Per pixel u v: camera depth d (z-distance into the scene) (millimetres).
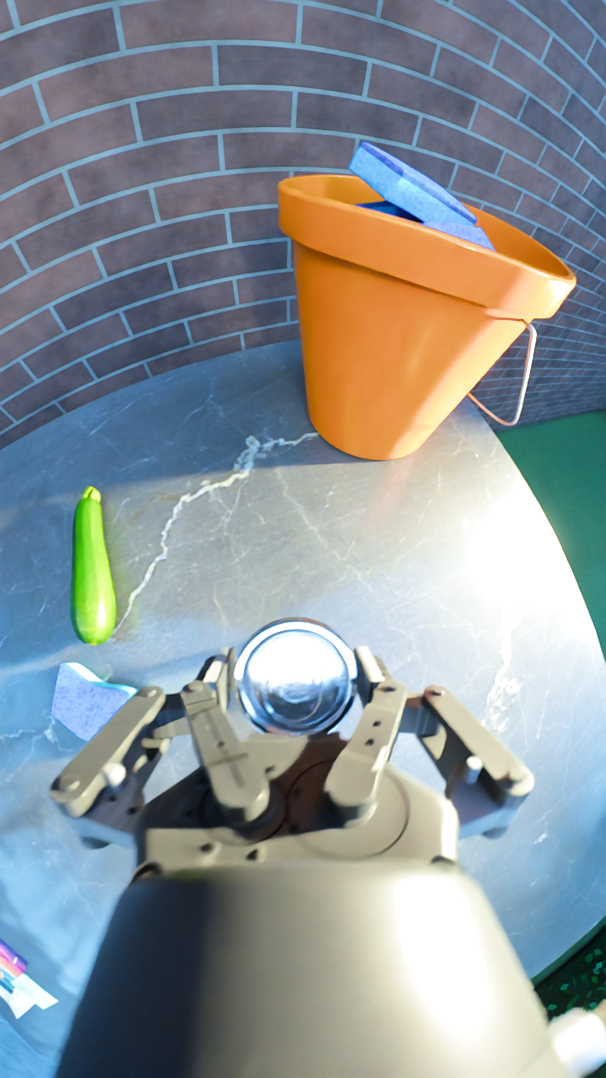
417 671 295
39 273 212
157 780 233
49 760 217
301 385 401
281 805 56
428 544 341
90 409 362
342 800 51
